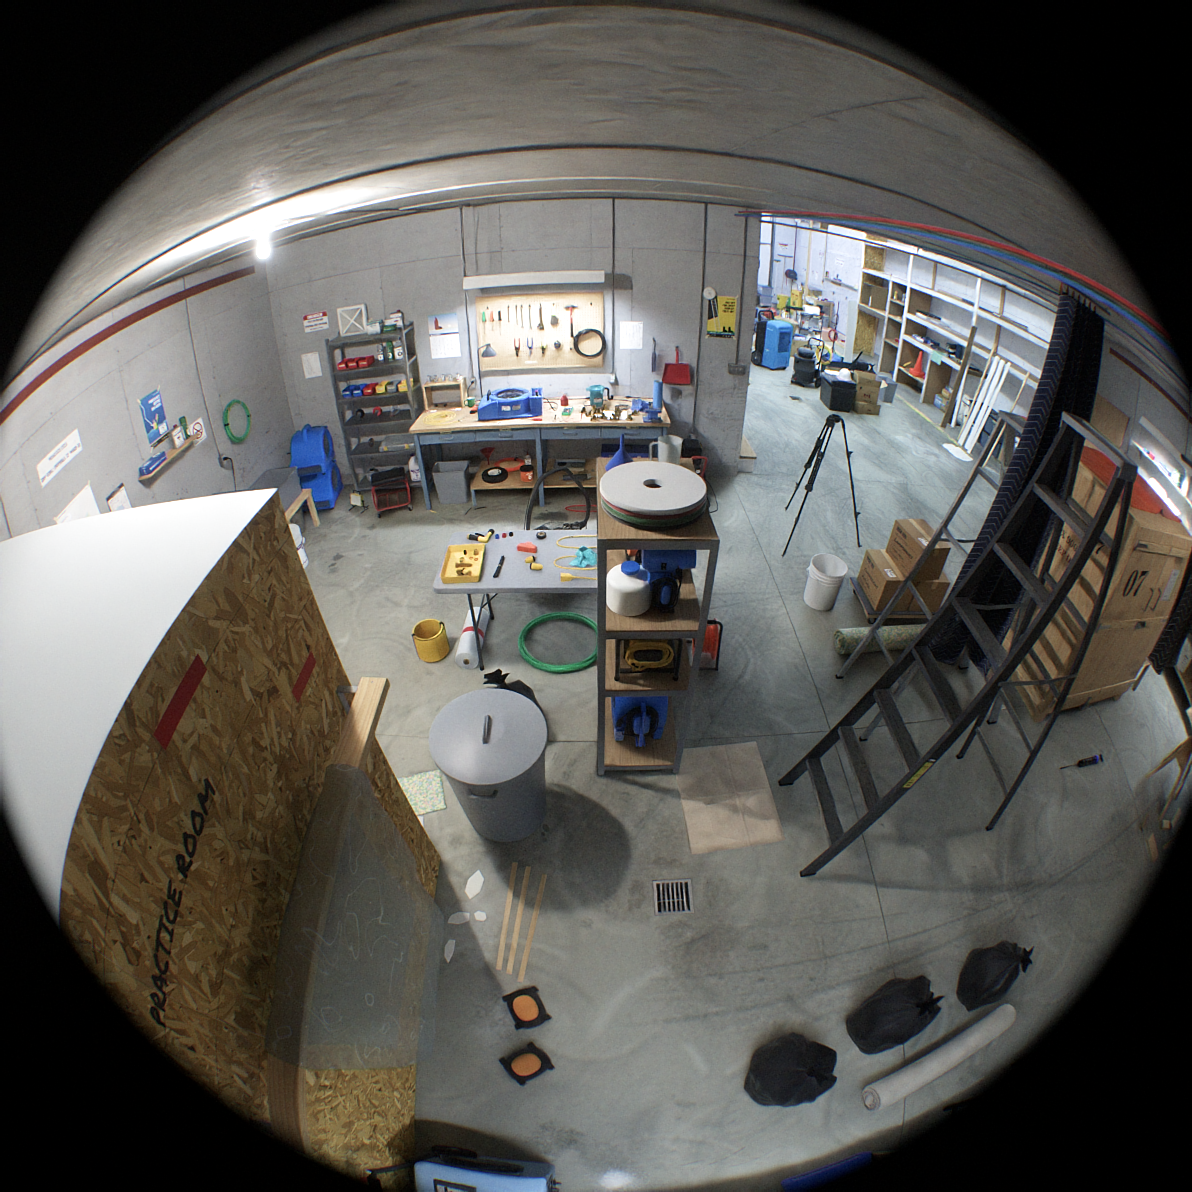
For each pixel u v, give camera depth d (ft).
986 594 7.424
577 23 0.879
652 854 8.593
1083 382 4.826
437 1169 2.945
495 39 1.025
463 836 8.824
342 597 13.989
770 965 6.858
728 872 8.253
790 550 15.596
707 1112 4.883
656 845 8.727
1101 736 9.245
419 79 1.369
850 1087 4.754
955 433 25.022
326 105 1.360
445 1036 5.939
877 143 2.055
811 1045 5.065
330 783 4.206
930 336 29.131
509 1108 5.002
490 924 7.556
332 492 17.649
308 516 17.528
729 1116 4.766
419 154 3.409
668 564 7.317
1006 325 18.879
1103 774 8.340
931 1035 5.112
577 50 1.233
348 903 4.842
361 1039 4.194
